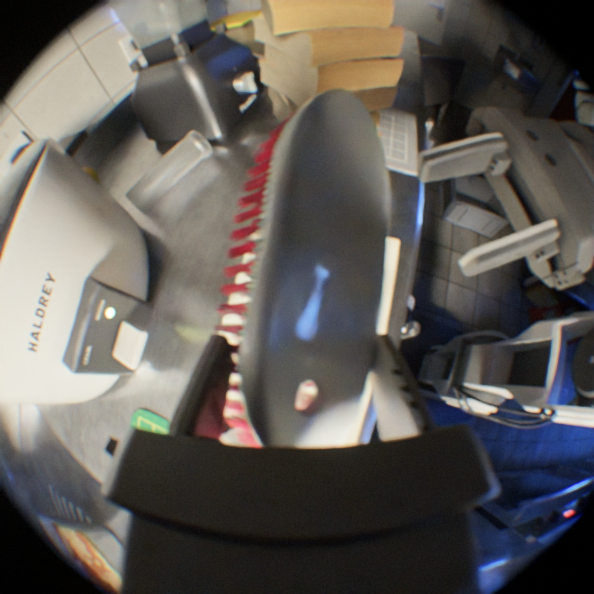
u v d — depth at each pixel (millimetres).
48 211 112
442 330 948
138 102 263
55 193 118
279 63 223
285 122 131
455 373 546
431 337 945
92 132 321
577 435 748
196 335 270
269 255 86
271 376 87
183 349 267
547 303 988
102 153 379
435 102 1173
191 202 322
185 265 295
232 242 298
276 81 254
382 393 93
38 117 168
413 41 517
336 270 97
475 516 386
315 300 96
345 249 97
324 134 103
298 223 88
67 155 143
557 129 64
